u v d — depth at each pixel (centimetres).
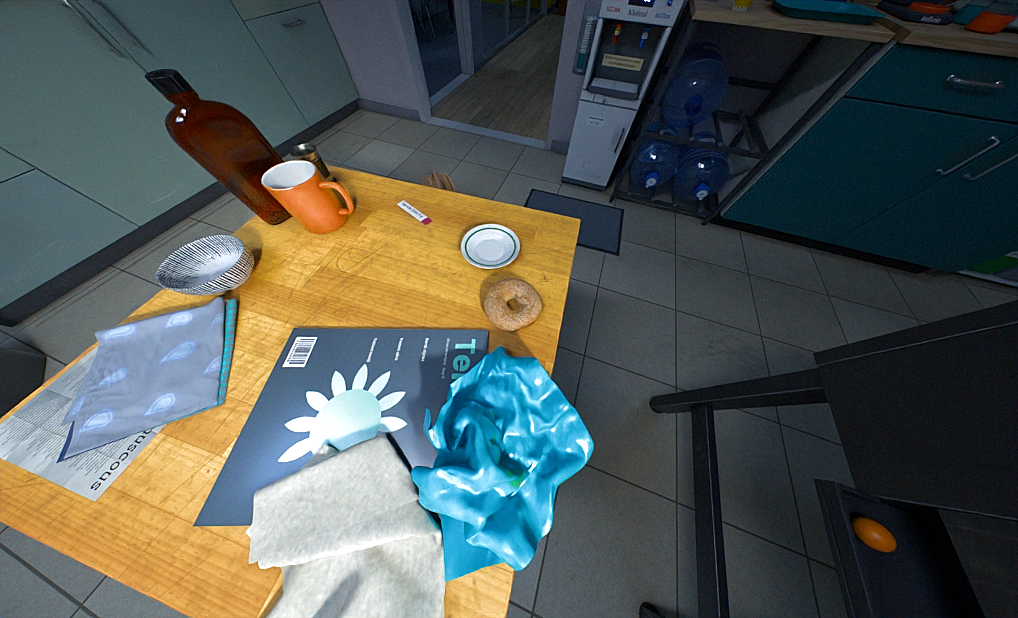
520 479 23.7
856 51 94.6
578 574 73.2
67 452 26.0
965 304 130.8
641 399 100.0
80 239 112.8
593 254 140.9
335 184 39.5
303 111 179.8
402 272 40.5
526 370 27.8
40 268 106.2
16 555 71.6
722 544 58.2
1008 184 97.5
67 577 69.6
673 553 76.3
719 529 59.6
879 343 39.8
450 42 340.1
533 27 395.4
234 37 137.7
